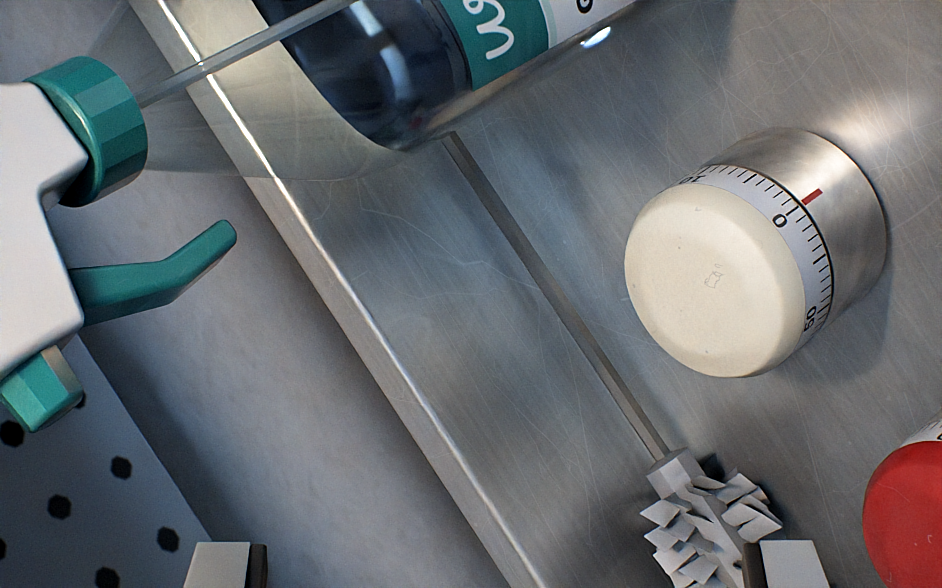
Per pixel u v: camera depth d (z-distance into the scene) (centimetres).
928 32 70.4
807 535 81.5
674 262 71.8
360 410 81.2
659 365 82.6
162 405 76.8
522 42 65.4
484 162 83.9
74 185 58.4
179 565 72.2
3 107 56.7
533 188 83.0
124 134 57.9
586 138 80.5
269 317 80.5
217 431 77.6
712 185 71.3
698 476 79.5
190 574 28.1
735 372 72.5
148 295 57.2
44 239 55.5
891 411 77.1
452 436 79.6
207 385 78.1
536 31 65.8
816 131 74.5
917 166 72.6
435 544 80.8
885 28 71.3
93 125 57.3
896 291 75.0
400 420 82.0
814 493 80.5
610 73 78.7
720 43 75.4
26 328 54.2
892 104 72.3
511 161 83.1
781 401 79.8
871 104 72.8
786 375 79.2
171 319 78.2
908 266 74.3
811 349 78.1
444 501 81.7
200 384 77.9
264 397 79.1
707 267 71.1
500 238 84.2
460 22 63.8
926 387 75.8
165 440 76.3
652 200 72.6
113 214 78.5
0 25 78.8
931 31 70.4
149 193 79.6
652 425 81.2
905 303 75.0
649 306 73.2
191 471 76.5
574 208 82.2
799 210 71.3
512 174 83.3
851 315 76.5
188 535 72.8
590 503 81.9
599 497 82.2
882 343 76.2
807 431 79.6
